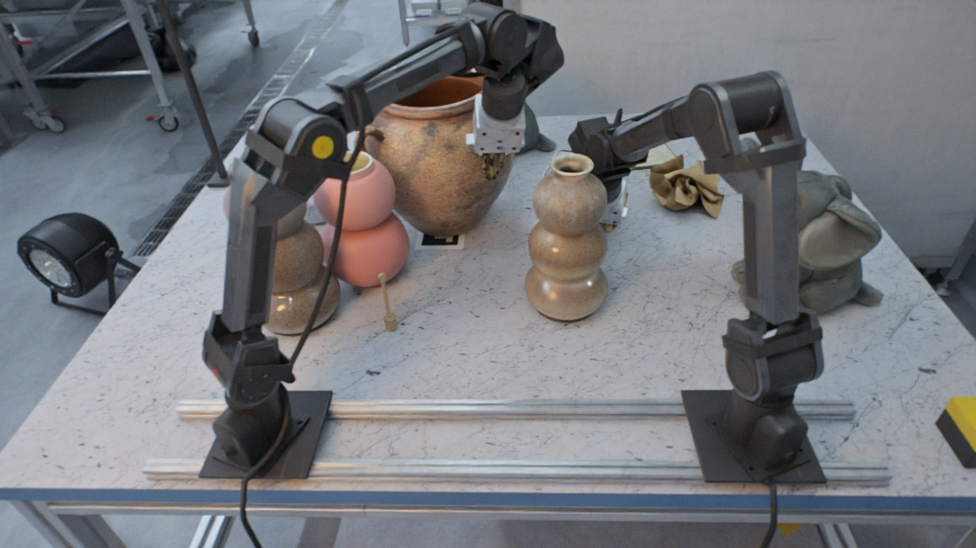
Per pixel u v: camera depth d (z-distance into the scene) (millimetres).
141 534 1548
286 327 945
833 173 1280
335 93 638
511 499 755
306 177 623
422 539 1498
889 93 1656
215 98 3806
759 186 605
